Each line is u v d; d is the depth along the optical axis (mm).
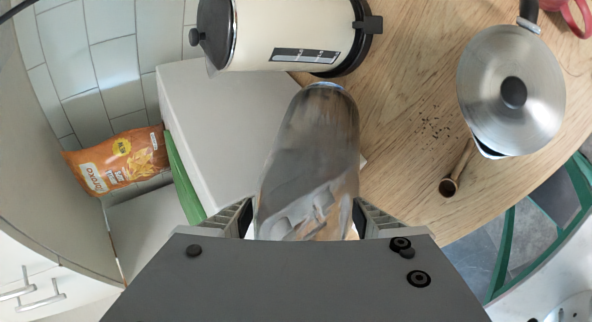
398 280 57
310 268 67
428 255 65
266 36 228
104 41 296
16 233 127
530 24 57
